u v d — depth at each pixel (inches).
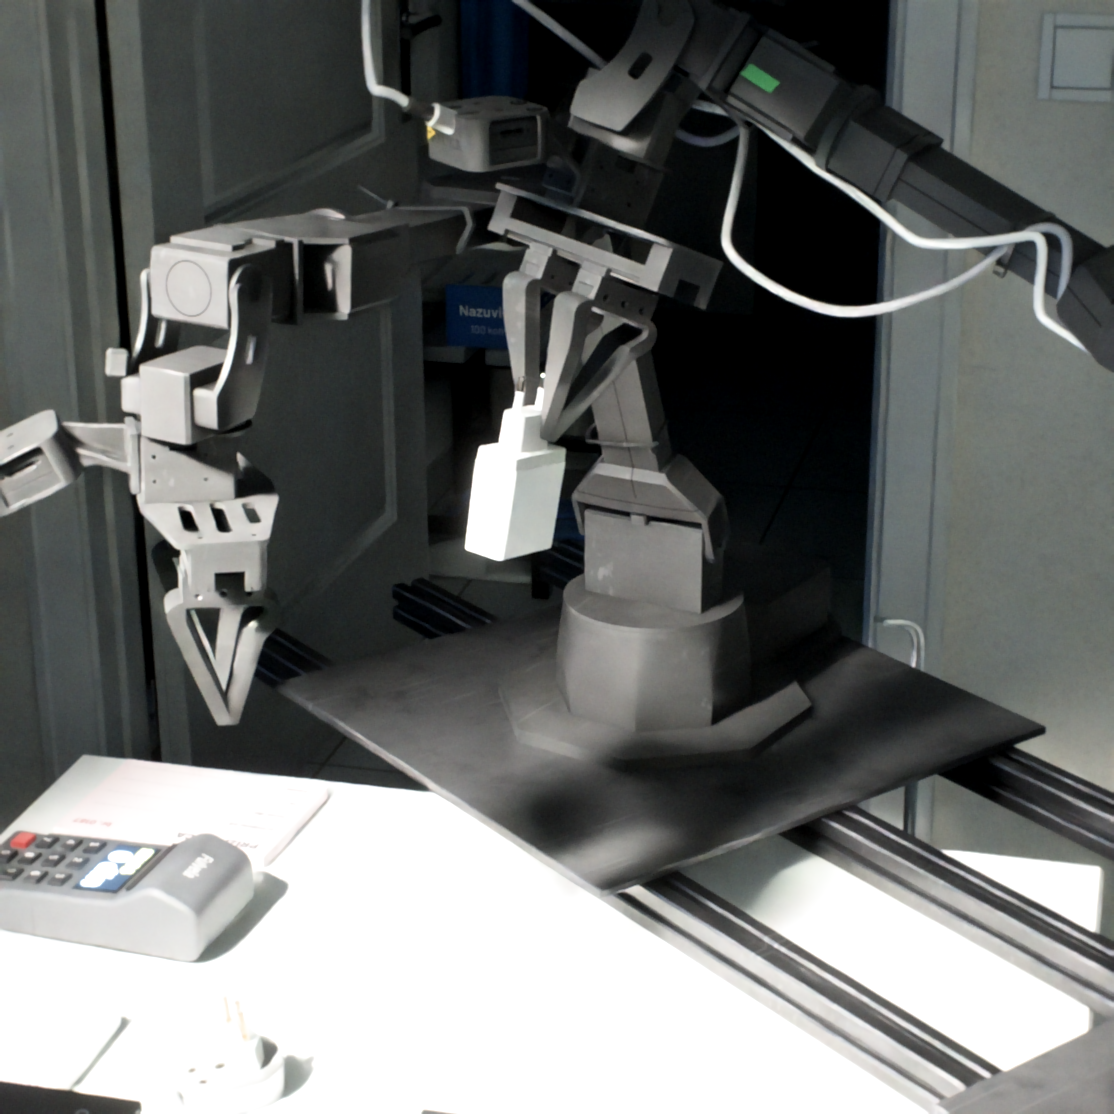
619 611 61.25
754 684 63.86
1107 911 99.62
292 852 58.66
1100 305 41.31
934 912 55.02
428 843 59.08
